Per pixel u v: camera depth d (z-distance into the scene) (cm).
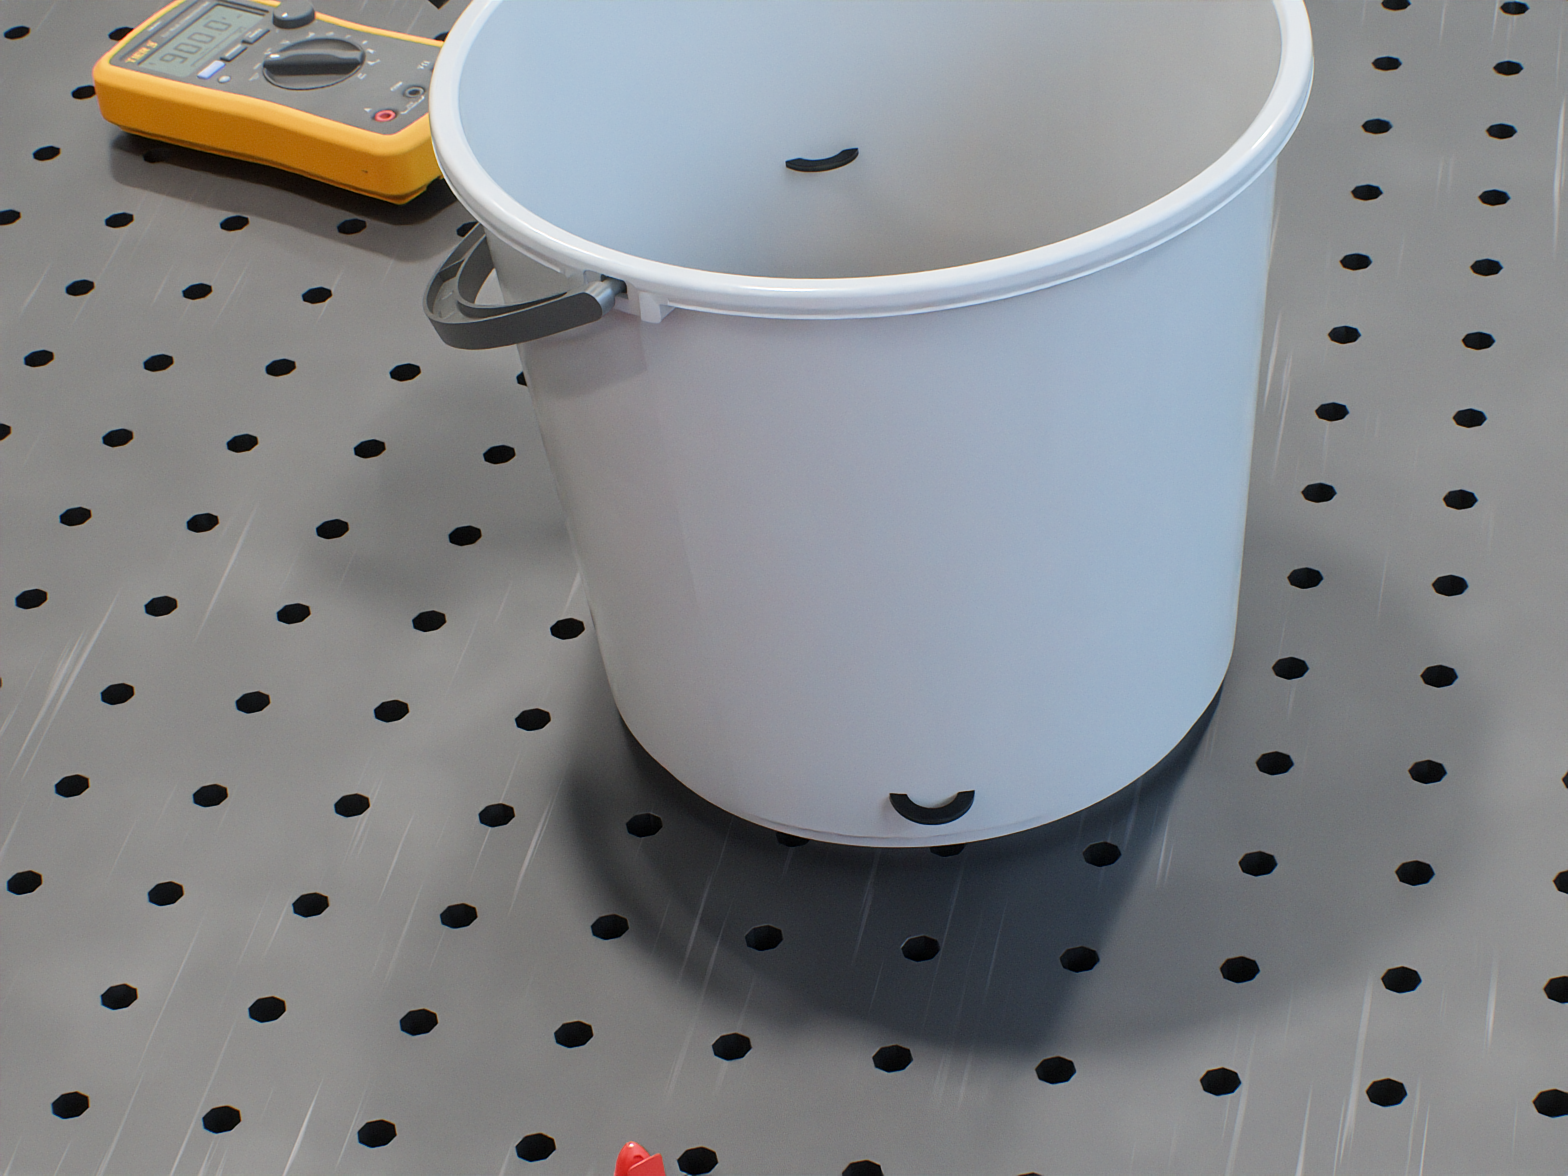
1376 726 140.9
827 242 149.4
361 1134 130.0
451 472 157.2
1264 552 149.0
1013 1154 126.5
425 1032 134.6
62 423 162.2
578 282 123.9
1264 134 125.3
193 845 141.4
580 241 123.8
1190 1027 130.2
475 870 139.1
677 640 134.7
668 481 129.2
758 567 130.0
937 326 122.4
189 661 149.5
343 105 172.3
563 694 146.1
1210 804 138.5
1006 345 123.5
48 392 164.0
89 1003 135.5
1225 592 138.9
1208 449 132.3
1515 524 149.0
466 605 150.6
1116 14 141.4
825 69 145.9
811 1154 127.3
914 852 137.9
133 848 141.5
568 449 133.1
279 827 141.7
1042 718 134.5
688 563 131.5
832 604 130.2
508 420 159.6
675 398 126.3
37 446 161.1
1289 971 131.8
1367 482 151.7
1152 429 128.9
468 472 157.1
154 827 142.3
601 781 142.2
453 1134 129.3
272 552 154.2
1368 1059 128.3
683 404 126.3
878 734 134.0
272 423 160.9
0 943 138.2
